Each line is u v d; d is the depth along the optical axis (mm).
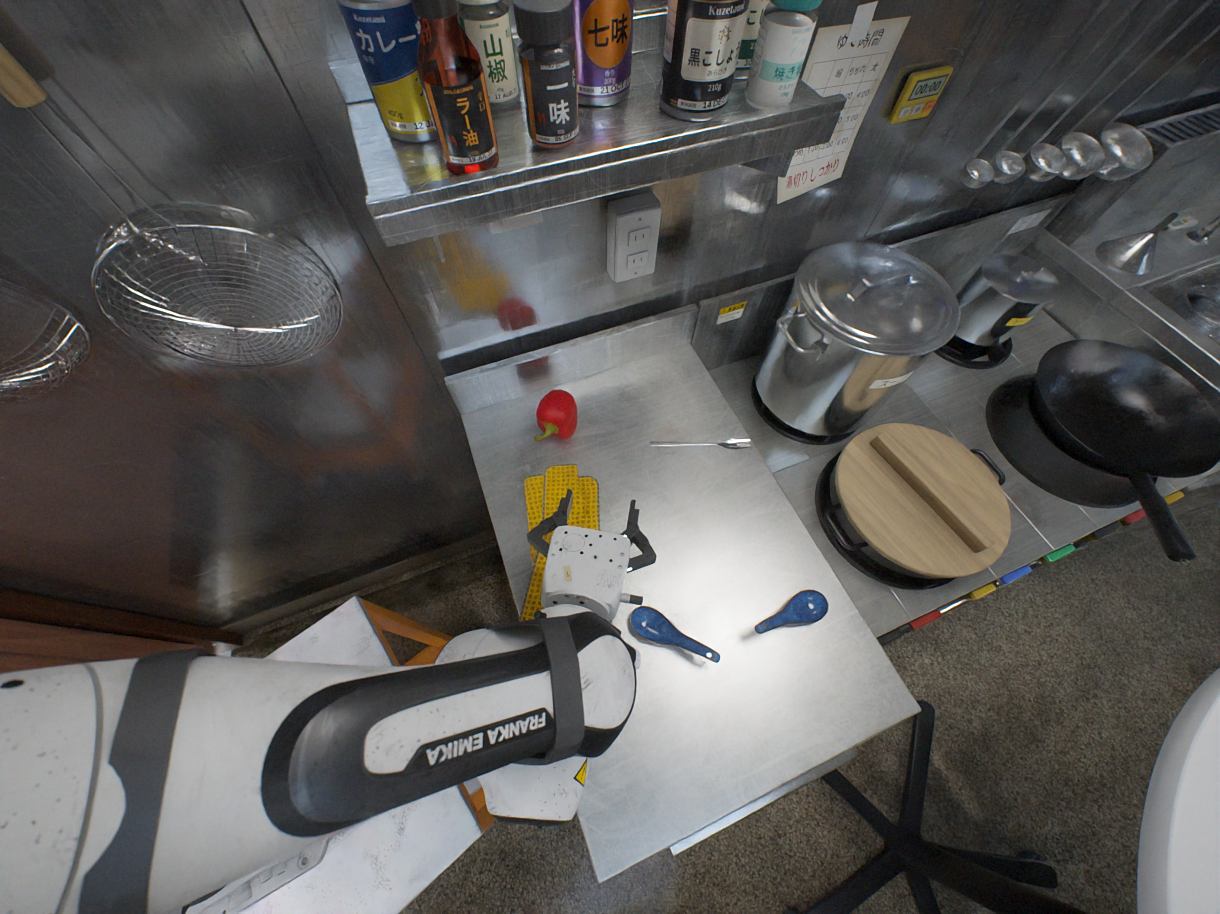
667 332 927
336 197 538
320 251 582
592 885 1164
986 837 1217
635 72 500
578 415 900
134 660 219
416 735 238
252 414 753
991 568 902
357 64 440
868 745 1314
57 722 176
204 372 659
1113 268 1112
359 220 569
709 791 614
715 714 657
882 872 1103
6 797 157
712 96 432
